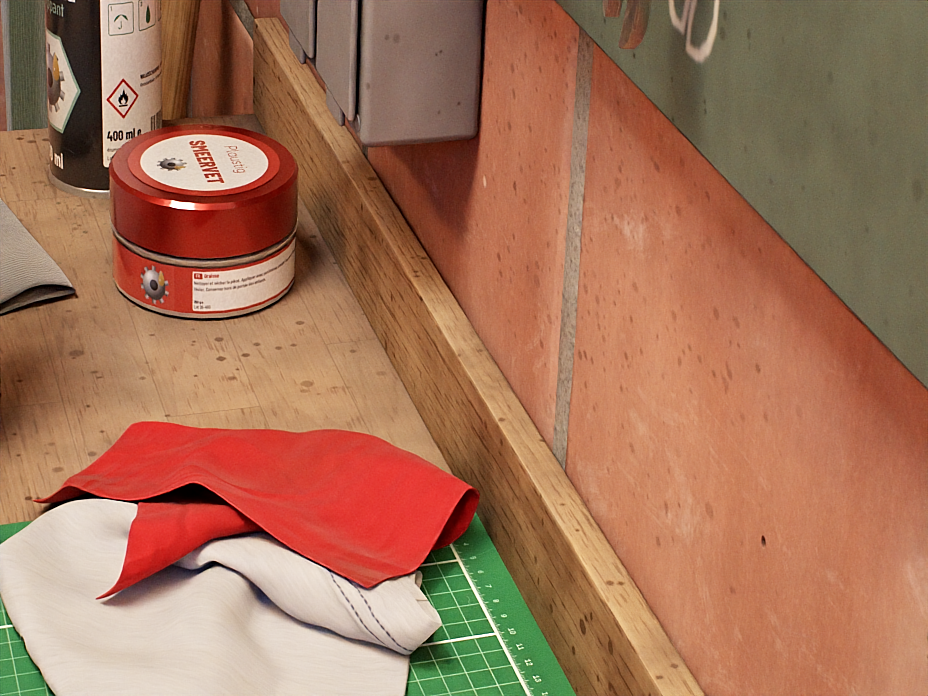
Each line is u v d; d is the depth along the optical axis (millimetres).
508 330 921
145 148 1092
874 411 612
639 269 775
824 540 648
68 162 1176
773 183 617
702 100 660
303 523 863
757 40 620
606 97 794
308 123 1162
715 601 730
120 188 1057
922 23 531
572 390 852
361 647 829
